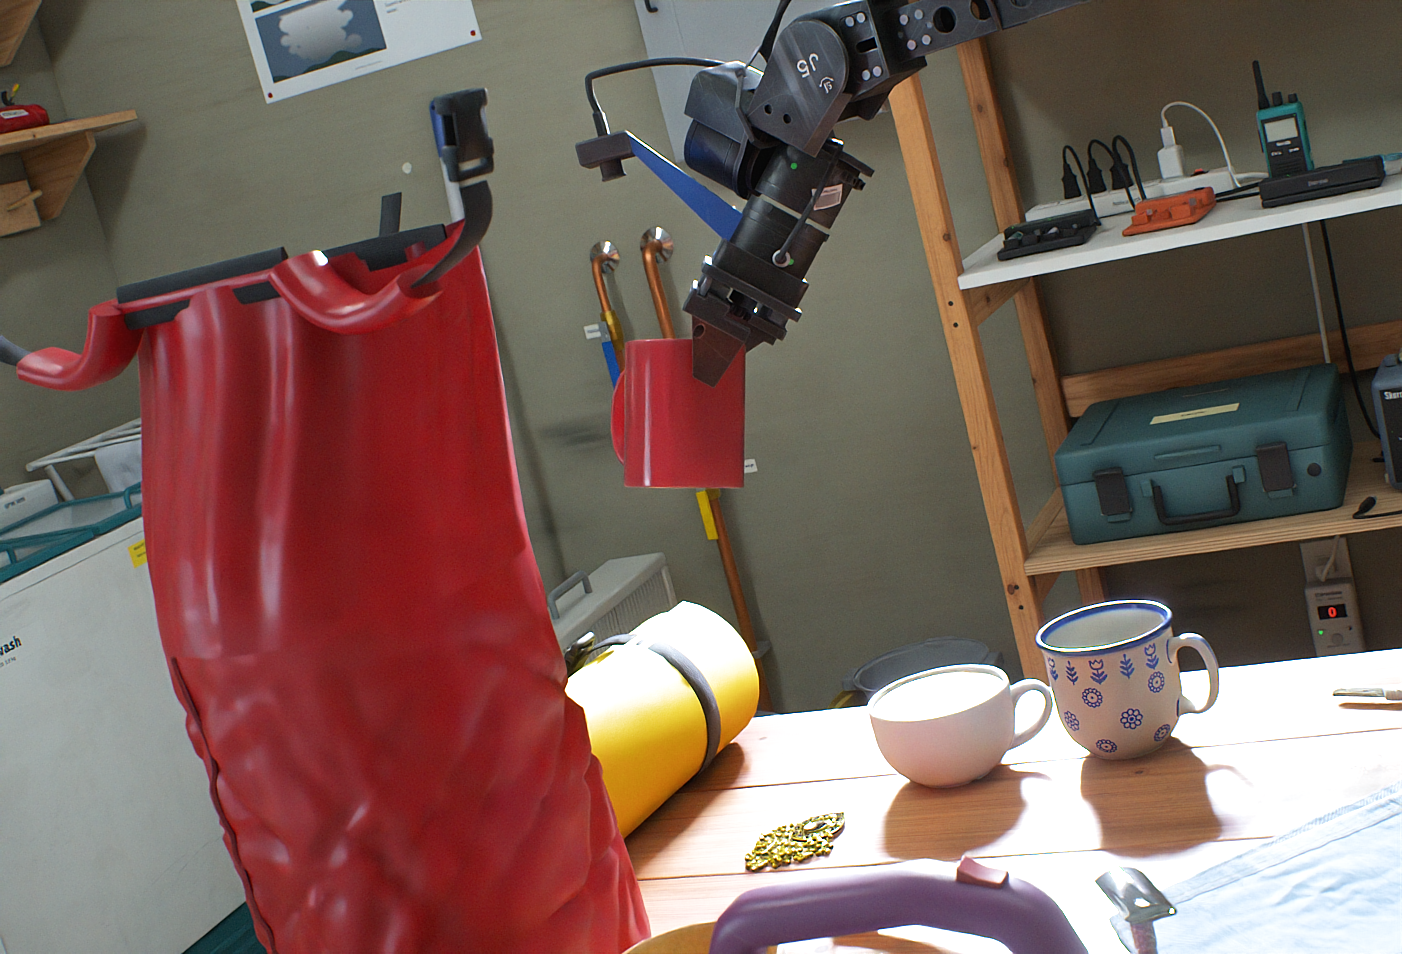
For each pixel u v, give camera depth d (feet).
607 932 3.354
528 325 10.897
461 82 10.618
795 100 3.907
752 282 4.016
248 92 11.164
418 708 3.086
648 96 10.220
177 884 9.472
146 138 11.534
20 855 8.576
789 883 2.783
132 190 11.684
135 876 9.216
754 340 4.308
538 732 3.251
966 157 9.660
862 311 10.109
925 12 3.765
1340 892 3.319
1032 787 4.170
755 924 2.755
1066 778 4.169
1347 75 8.854
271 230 11.378
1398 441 8.056
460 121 2.721
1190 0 9.027
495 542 3.204
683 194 4.104
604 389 10.829
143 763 9.389
